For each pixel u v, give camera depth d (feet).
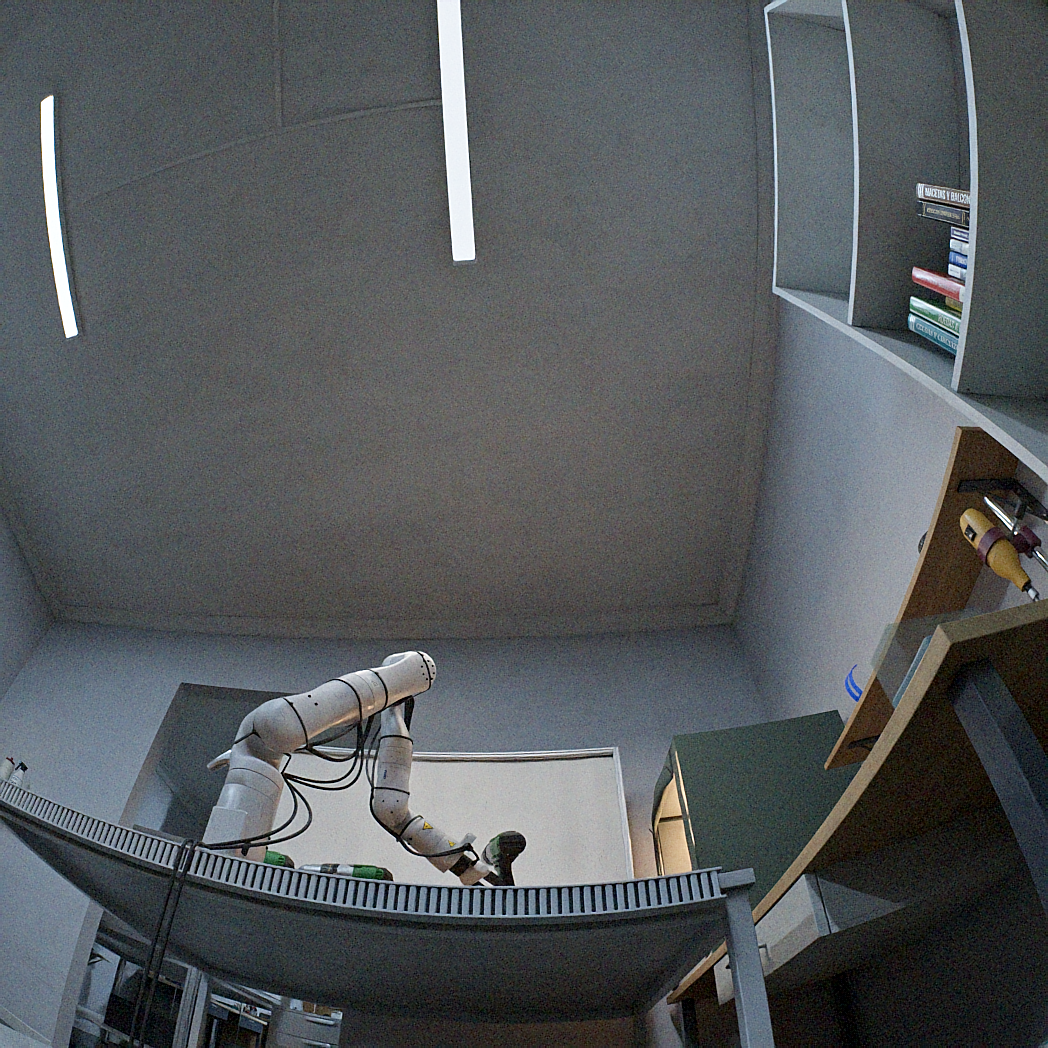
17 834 2.062
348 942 2.277
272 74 5.086
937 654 1.288
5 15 3.351
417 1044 3.719
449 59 5.018
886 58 2.252
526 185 6.004
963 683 1.246
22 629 8.206
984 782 1.756
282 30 4.768
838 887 1.844
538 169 5.902
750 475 7.788
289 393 7.288
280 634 9.198
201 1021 3.045
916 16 2.009
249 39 4.773
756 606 7.894
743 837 3.990
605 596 8.973
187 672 8.379
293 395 7.304
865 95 2.430
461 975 2.585
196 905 2.263
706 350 7.000
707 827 4.138
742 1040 1.272
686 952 2.230
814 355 5.657
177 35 4.548
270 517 8.268
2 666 7.407
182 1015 4.540
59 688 7.708
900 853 1.893
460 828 5.537
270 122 5.430
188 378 7.117
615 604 9.057
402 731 3.765
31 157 5.036
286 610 9.197
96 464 7.771
